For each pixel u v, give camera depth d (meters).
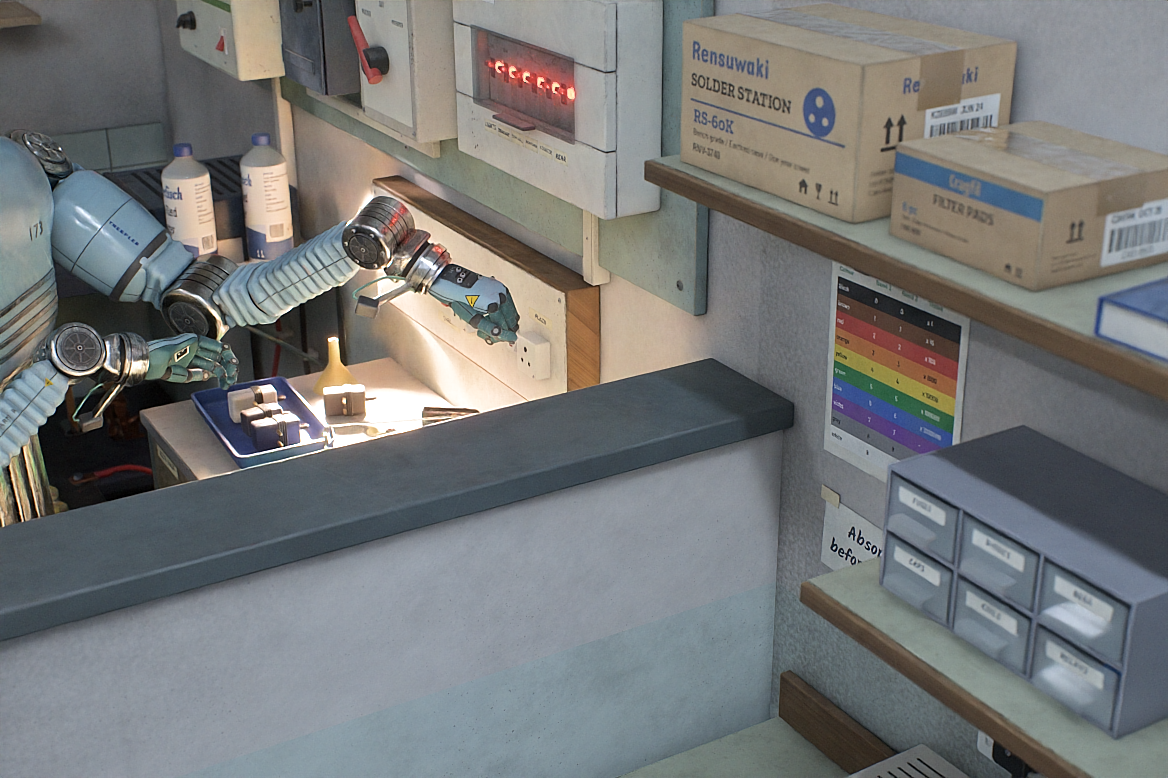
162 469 2.506
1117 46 1.243
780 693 1.831
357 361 2.891
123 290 2.025
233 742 1.518
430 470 1.572
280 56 2.694
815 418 1.694
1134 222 1.151
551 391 2.110
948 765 1.502
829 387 1.658
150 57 3.569
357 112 2.554
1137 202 1.145
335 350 2.579
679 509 1.712
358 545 1.515
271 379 2.579
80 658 1.404
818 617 1.767
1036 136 1.238
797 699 1.803
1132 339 1.024
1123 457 1.326
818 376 1.673
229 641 1.477
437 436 1.646
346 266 1.882
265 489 1.536
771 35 1.343
